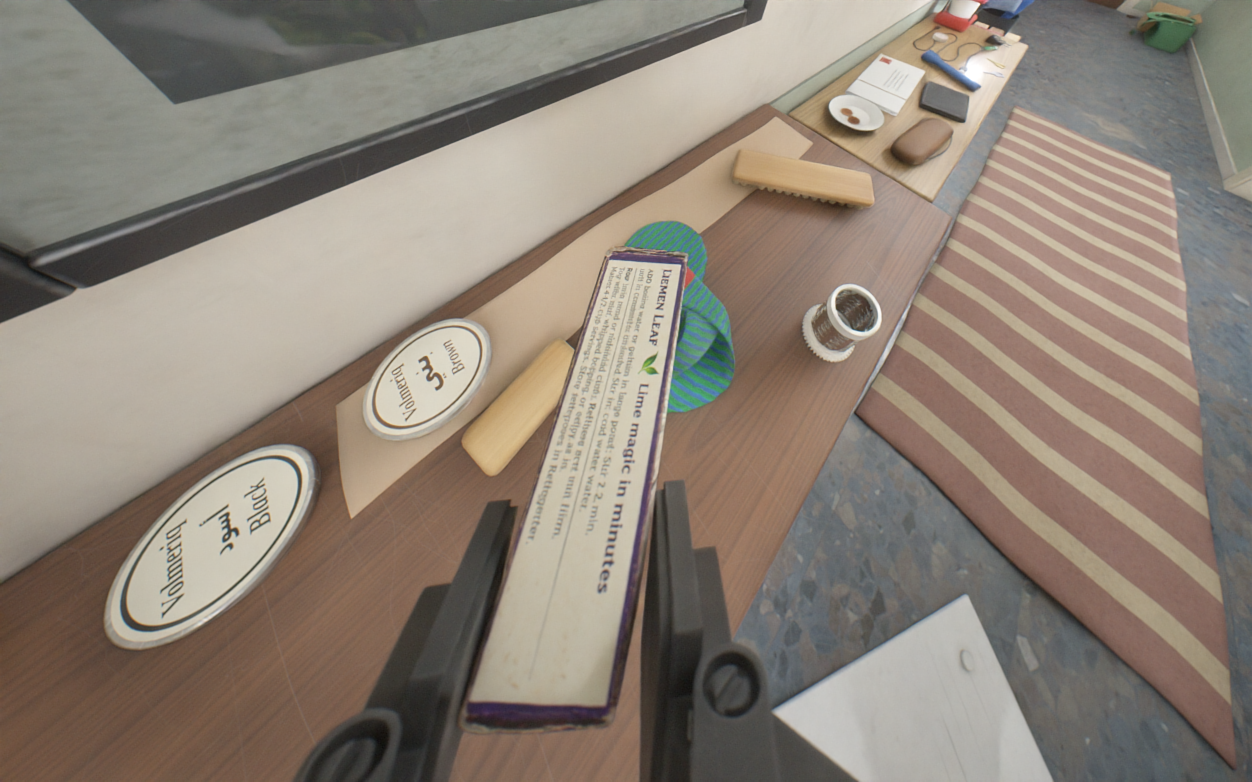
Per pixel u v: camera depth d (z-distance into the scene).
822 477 0.811
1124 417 0.962
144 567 0.216
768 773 0.057
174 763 0.183
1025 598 0.712
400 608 0.224
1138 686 0.650
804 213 0.484
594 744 0.199
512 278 0.379
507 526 0.092
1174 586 0.742
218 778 0.181
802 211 0.486
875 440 0.871
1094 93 2.320
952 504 0.802
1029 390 0.986
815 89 0.854
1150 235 1.454
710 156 0.543
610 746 0.199
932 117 0.804
